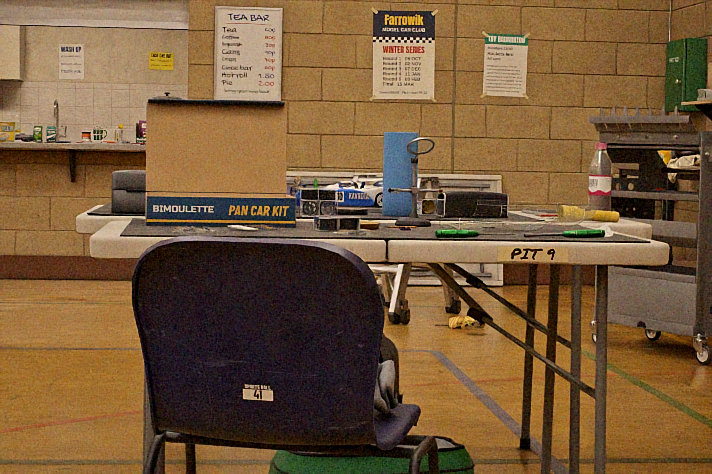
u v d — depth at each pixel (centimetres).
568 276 983.7
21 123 1209.6
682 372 603.9
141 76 1217.6
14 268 945.6
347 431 227.5
